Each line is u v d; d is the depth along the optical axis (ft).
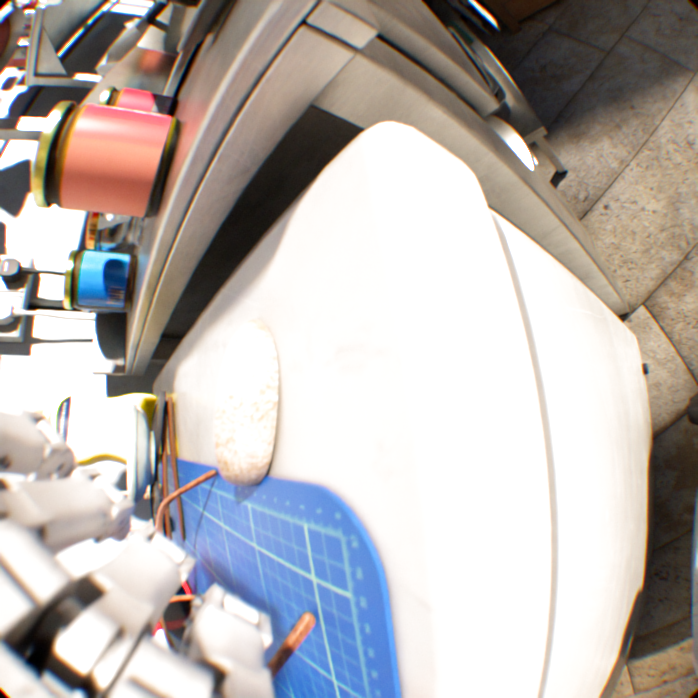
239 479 0.404
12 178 1.379
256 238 0.957
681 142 1.450
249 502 0.460
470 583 0.203
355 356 0.297
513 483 0.240
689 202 1.525
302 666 0.348
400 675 0.224
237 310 0.530
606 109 1.945
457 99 0.495
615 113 1.885
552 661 0.274
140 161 0.500
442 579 0.213
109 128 0.440
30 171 1.482
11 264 1.236
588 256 0.997
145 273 0.697
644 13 1.159
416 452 0.240
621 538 0.597
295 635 0.298
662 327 1.821
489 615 0.198
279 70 0.290
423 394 0.243
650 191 1.794
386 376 0.266
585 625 0.370
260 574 0.440
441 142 0.500
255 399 0.384
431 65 0.468
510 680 0.191
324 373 0.332
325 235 0.341
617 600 0.572
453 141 0.498
